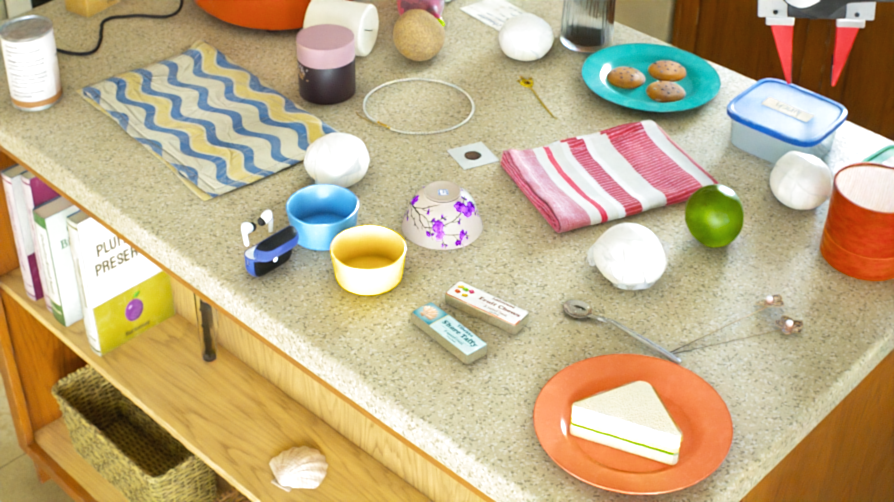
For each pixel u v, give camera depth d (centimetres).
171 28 201.1
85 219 190.8
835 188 149.8
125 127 176.3
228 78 187.5
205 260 153.3
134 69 189.5
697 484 125.2
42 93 180.0
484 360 139.7
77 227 189.7
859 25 139.0
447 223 154.4
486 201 163.5
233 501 212.0
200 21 203.0
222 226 158.8
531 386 136.4
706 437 128.6
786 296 148.7
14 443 257.3
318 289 149.1
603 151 171.0
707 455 126.5
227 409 195.0
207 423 192.6
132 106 181.0
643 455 127.4
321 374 141.8
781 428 131.4
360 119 179.1
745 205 163.4
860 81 303.1
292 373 194.1
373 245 153.2
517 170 165.6
